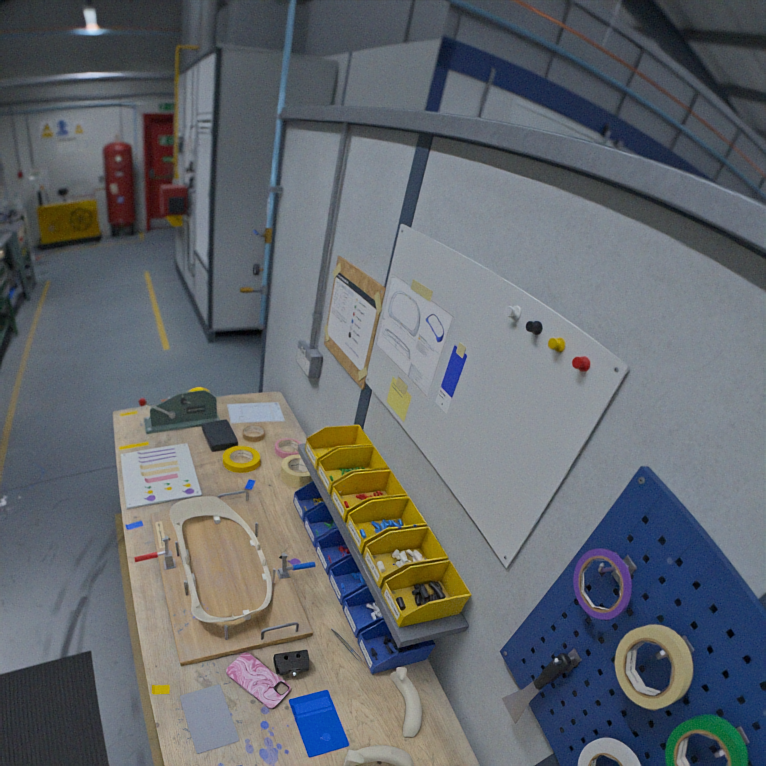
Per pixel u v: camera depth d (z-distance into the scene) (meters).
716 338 0.383
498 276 0.646
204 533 1.319
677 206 0.324
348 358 1.238
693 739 0.542
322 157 0.997
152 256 5.392
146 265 5.115
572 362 0.567
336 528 1.330
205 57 1.936
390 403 1.104
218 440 1.542
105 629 2.150
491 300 0.684
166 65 4.002
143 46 3.696
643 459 0.542
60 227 5.428
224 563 1.272
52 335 3.724
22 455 2.723
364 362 1.159
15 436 2.824
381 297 0.987
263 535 1.346
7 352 3.498
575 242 0.495
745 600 0.437
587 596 0.646
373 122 0.702
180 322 4.039
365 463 1.276
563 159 0.412
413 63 1.482
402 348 0.981
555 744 0.829
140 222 6.187
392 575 1.036
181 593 1.202
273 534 1.354
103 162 4.867
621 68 1.388
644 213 0.385
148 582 1.227
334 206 1.014
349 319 1.161
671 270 0.394
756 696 0.443
